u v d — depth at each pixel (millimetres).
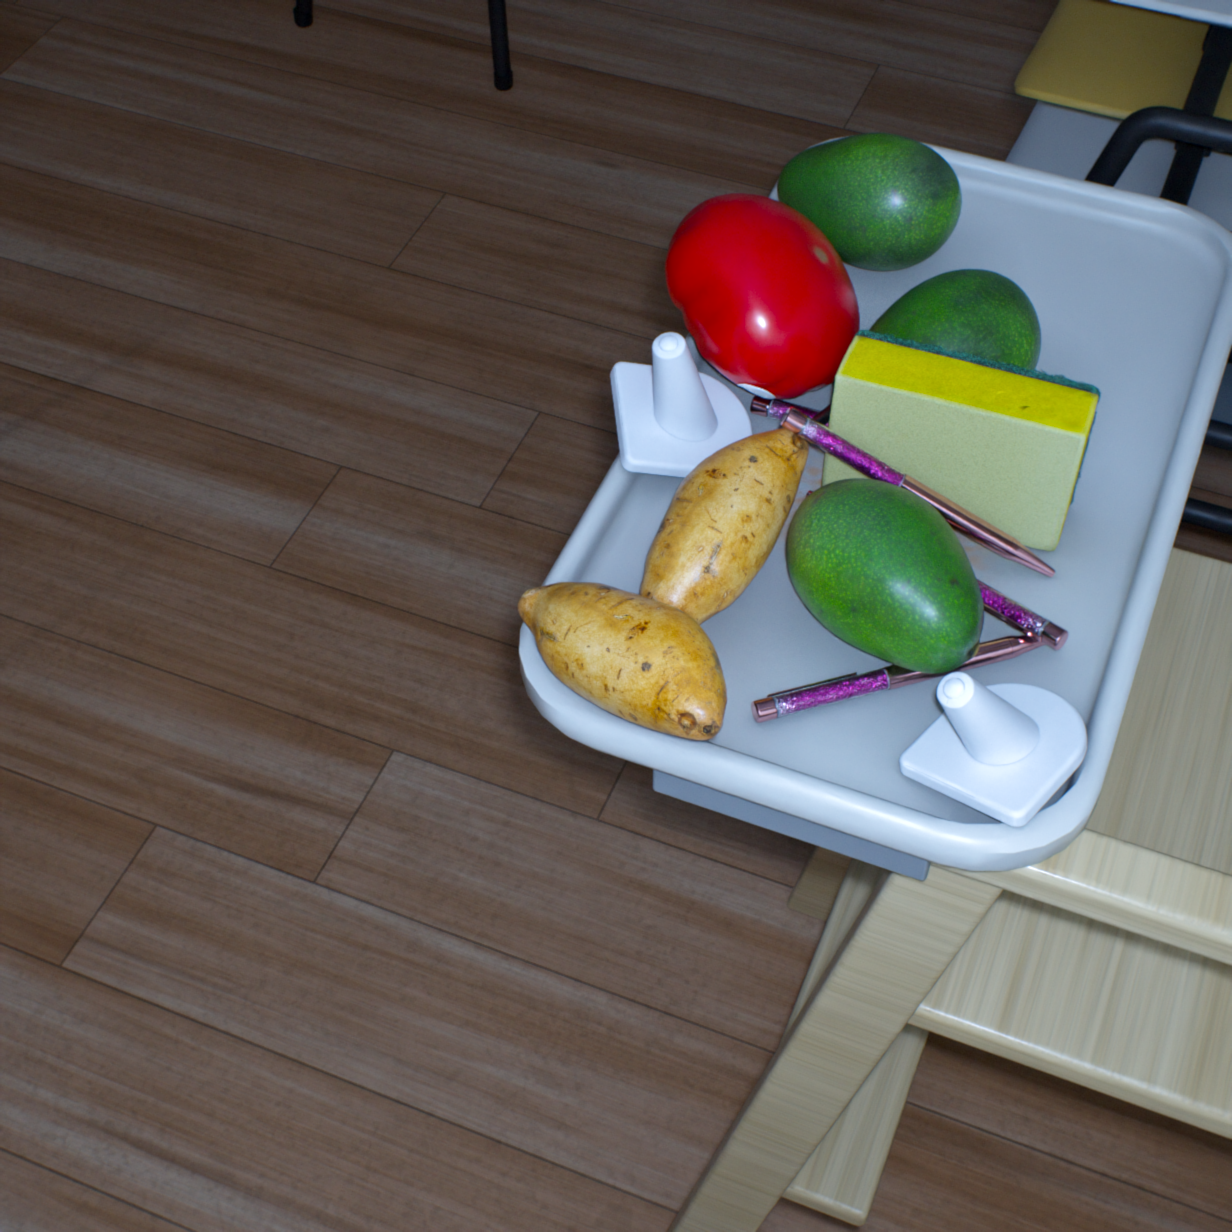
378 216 2171
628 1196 1394
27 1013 1496
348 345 2023
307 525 1847
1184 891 726
